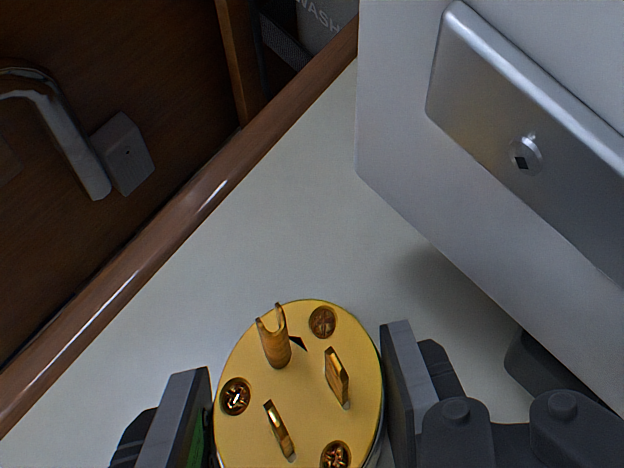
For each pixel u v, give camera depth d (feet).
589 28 0.247
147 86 1.206
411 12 0.309
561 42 0.260
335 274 0.557
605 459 0.283
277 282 0.539
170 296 0.509
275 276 0.541
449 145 0.359
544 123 0.271
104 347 0.479
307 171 0.597
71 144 1.010
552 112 0.265
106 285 0.494
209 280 0.524
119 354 0.479
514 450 0.320
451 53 0.282
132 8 1.075
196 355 0.494
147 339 0.490
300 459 0.366
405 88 0.352
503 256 0.398
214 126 1.490
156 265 0.514
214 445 0.374
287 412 0.375
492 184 0.356
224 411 0.373
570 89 0.273
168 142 1.354
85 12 0.989
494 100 0.283
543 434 0.305
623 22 0.235
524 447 0.322
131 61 1.134
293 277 0.545
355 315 0.545
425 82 0.337
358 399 0.390
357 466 0.373
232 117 1.544
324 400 0.385
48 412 0.449
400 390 0.353
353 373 0.397
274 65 1.426
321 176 0.599
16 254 1.106
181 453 0.313
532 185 0.304
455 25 0.271
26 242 1.114
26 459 0.433
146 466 0.301
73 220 1.198
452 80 0.293
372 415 0.388
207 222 0.546
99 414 0.457
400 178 0.421
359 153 0.436
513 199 0.352
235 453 0.358
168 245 0.523
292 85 0.631
